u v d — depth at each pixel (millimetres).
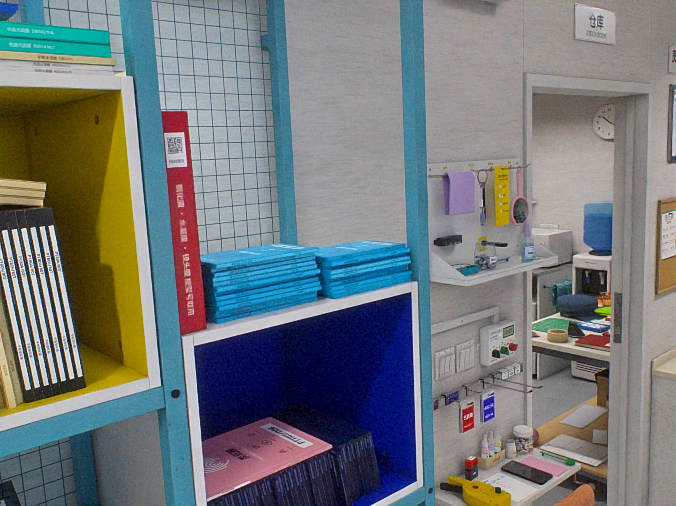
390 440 1251
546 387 4949
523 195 2149
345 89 1599
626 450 2943
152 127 807
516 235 2116
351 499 1143
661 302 2948
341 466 1099
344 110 1603
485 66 1955
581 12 2279
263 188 1464
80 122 891
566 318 3854
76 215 952
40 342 764
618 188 2809
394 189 1743
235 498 982
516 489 1946
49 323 770
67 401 769
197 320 886
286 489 1040
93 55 771
